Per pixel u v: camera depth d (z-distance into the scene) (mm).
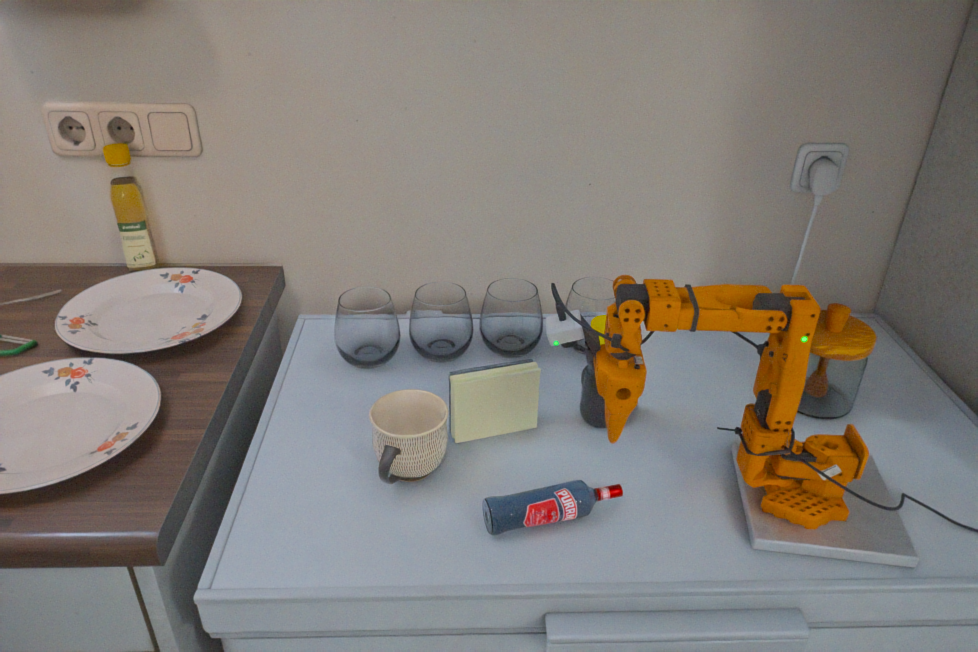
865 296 1301
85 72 1067
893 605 759
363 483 864
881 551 768
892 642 809
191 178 1152
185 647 851
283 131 1119
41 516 740
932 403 1019
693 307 703
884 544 777
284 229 1200
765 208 1210
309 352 1102
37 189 1152
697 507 840
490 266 1246
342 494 848
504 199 1187
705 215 1212
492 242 1224
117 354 993
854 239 1244
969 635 808
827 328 961
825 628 794
